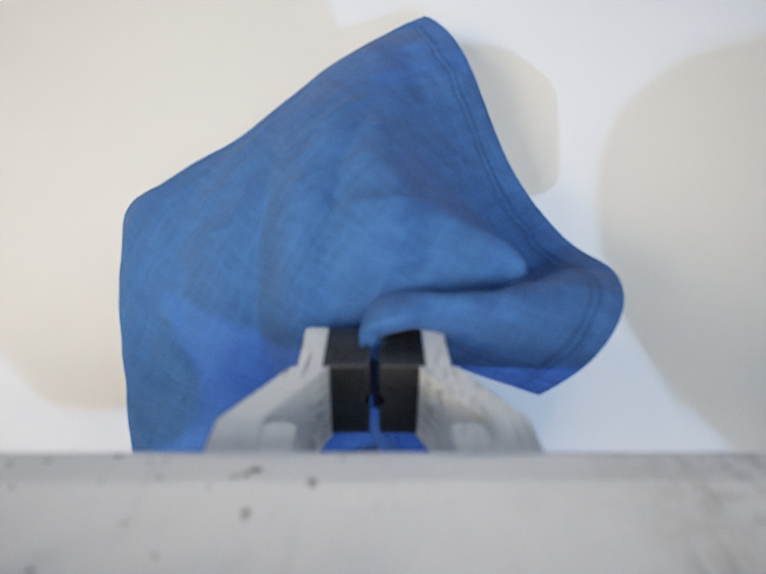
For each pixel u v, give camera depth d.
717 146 0.197
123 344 0.158
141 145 0.175
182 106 0.175
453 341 0.112
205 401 0.148
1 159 0.170
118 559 0.051
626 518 0.056
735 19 0.193
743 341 0.206
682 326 0.202
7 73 0.168
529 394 0.198
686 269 0.200
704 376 0.205
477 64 0.184
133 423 0.163
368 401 0.104
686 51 0.192
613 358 0.200
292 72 0.178
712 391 0.206
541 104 0.188
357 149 0.123
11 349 0.176
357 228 0.114
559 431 0.201
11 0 0.166
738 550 0.053
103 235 0.176
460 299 0.105
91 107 0.172
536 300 0.110
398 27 0.163
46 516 0.055
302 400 0.091
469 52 0.183
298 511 0.056
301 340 0.125
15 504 0.057
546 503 0.058
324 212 0.116
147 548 0.052
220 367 0.141
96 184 0.174
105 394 0.181
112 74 0.172
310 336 0.106
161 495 0.058
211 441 0.077
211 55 0.174
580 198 0.193
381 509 0.057
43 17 0.168
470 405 0.085
